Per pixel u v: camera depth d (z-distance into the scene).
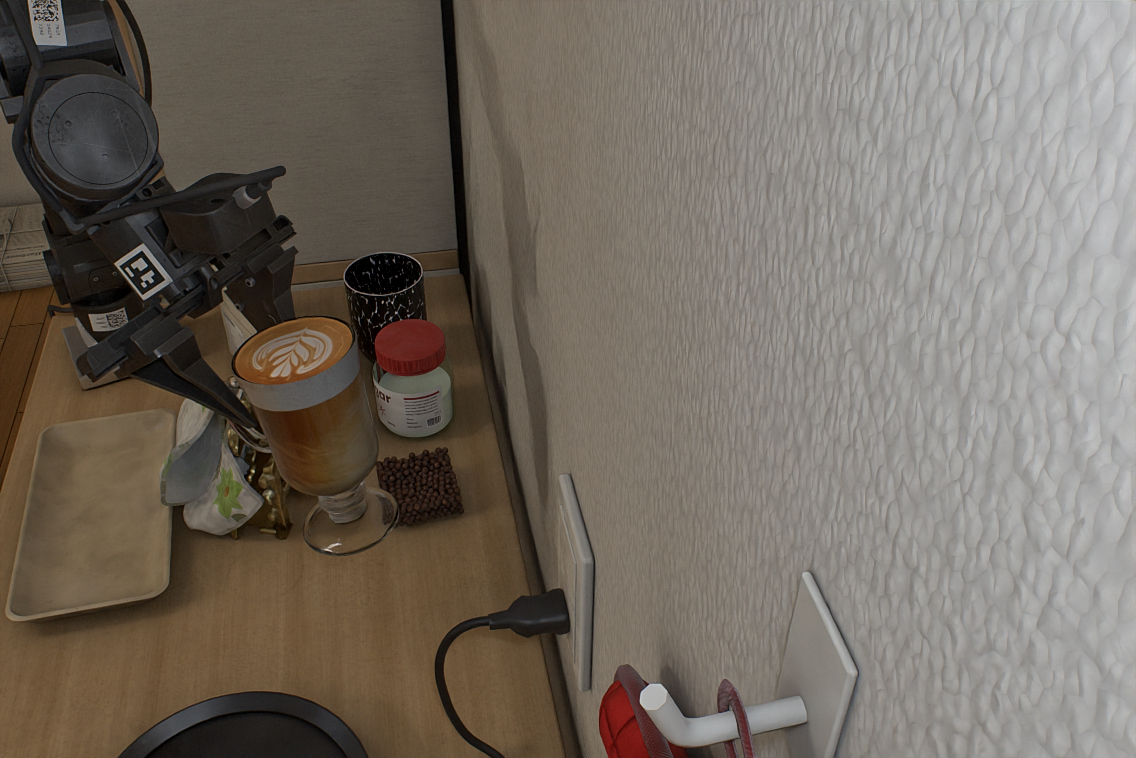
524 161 0.672
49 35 0.607
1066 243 0.147
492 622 0.645
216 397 0.661
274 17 1.008
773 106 0.248
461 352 1.060
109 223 0.633
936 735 0.203
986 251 0.167
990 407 0.171
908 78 0.184
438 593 0.827
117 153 0.572
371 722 0.740
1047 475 0.158
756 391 0.283
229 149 1.080
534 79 0.594
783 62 0.239
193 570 0.844
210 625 0.803
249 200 0.583
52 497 0.892
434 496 0.877
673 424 0.375
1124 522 0.142
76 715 0.743
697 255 0.322
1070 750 0.160
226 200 0.588
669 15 0.322
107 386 1.016
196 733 0.715
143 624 0.803
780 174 0.248
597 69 0.430
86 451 0.939
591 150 0.461
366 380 1.026
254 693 0.731
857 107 0.205
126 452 0.938
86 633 0.796
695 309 0.331
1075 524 0.152
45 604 0.809
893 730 0.222
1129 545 0.141
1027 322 0.158
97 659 0.779
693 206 0.320
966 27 0.165
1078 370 0.148
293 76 1.046
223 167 1.091
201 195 0.581
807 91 0.227
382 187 1.139
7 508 0.894
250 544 0.865
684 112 0.318
